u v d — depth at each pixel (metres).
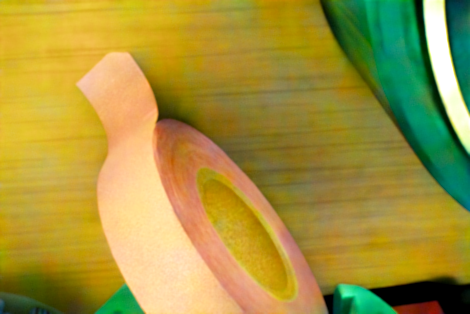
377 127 0.144
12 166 0.140
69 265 0.154
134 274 0.099
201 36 0.129
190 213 0.103
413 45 0.087
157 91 0.134
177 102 0.136
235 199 0.133
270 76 0.135
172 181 0.105
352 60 0.117
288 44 0.132
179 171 0.111
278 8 0.128
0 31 0.125
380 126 0.144
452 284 0.169
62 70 0.130
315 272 0.163
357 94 0.139
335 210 0.154
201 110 0.137
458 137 0.091
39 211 0.146
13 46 0.127
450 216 0.158
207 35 0.129
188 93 0.135
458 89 0.087
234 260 0.107
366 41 0.090
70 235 0.150
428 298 0.162
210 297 0.096
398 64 0.088
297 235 0.156
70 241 0.151
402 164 0.149
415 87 0.090
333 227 0.156
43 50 0.128
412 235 0.160
